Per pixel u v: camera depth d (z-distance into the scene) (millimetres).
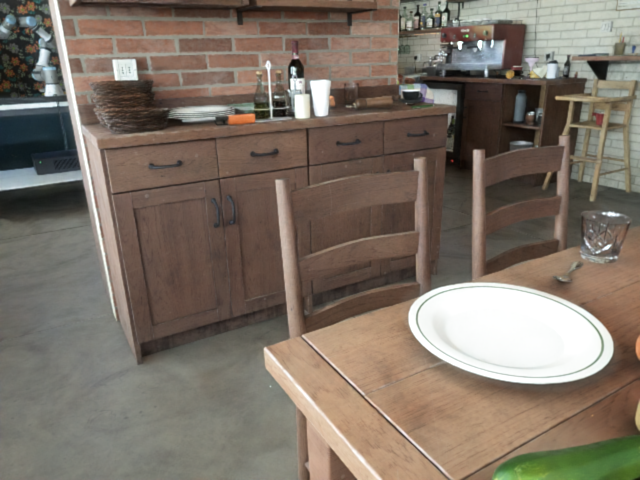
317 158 2073
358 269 2378
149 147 1720
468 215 3651
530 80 4150
